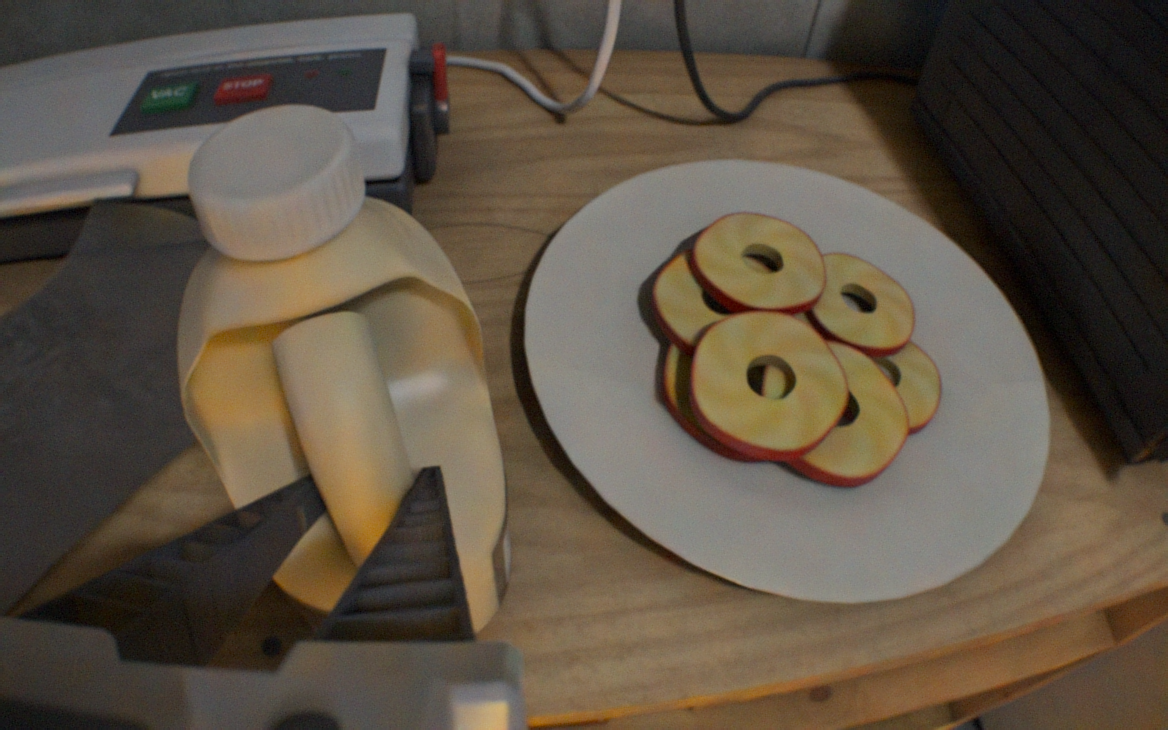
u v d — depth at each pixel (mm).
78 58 359
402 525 138
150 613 86
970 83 406
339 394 148
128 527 256
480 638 248
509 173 414
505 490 237
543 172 417
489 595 228
